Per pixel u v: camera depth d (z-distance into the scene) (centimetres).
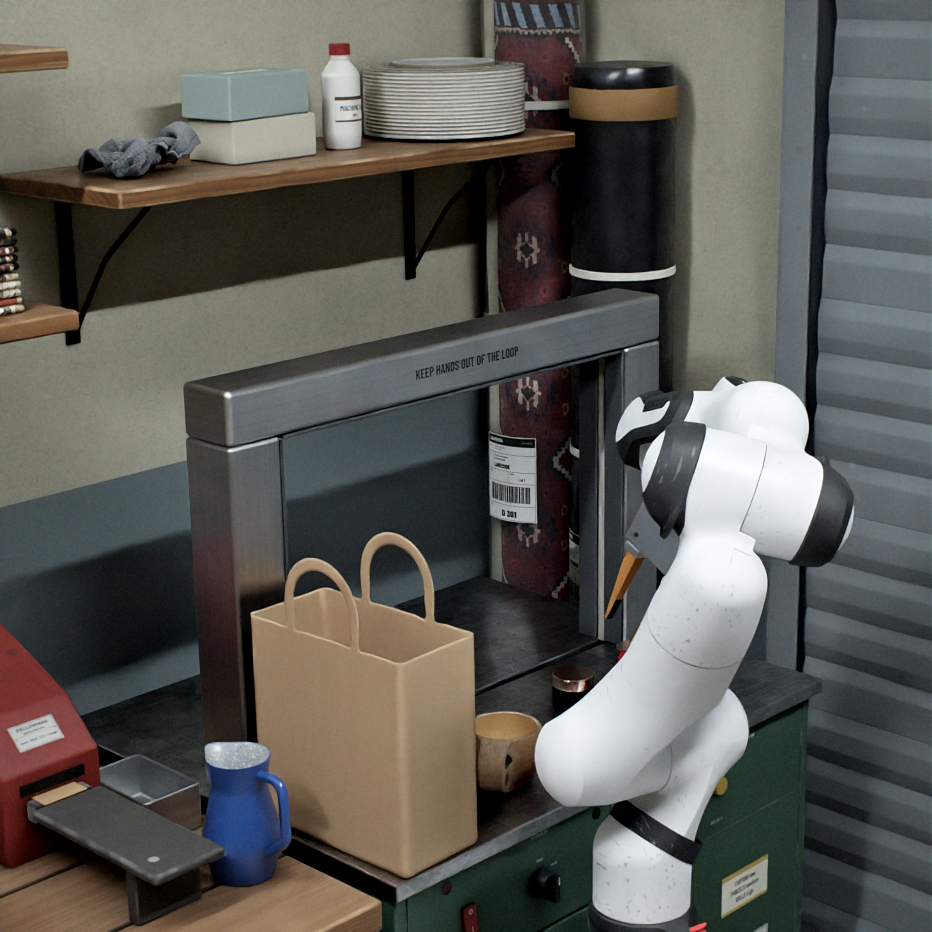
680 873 210.8
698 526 191.7
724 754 209.9
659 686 196.9
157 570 289.0
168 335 282.3
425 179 313.9
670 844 208.9
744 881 277.9
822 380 291.1
